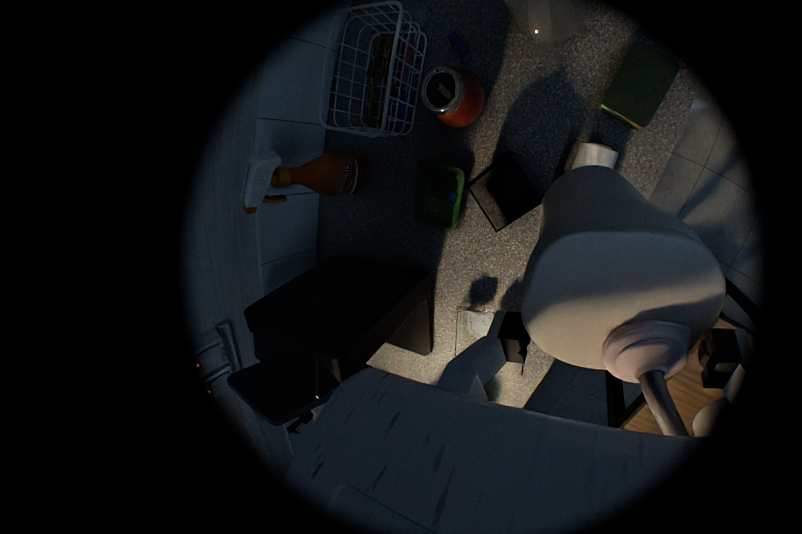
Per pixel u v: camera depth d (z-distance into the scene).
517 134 0.382
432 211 0.474
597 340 0.104
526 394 0.520
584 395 1.488
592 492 0.053
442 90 0.258
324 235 0.617
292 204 0.530
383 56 0.408
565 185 0.137
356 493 0.067
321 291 0.460
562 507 0.052
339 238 0.599
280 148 0.452
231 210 0.426
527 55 0.342
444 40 0.377
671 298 0.083
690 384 0.511
